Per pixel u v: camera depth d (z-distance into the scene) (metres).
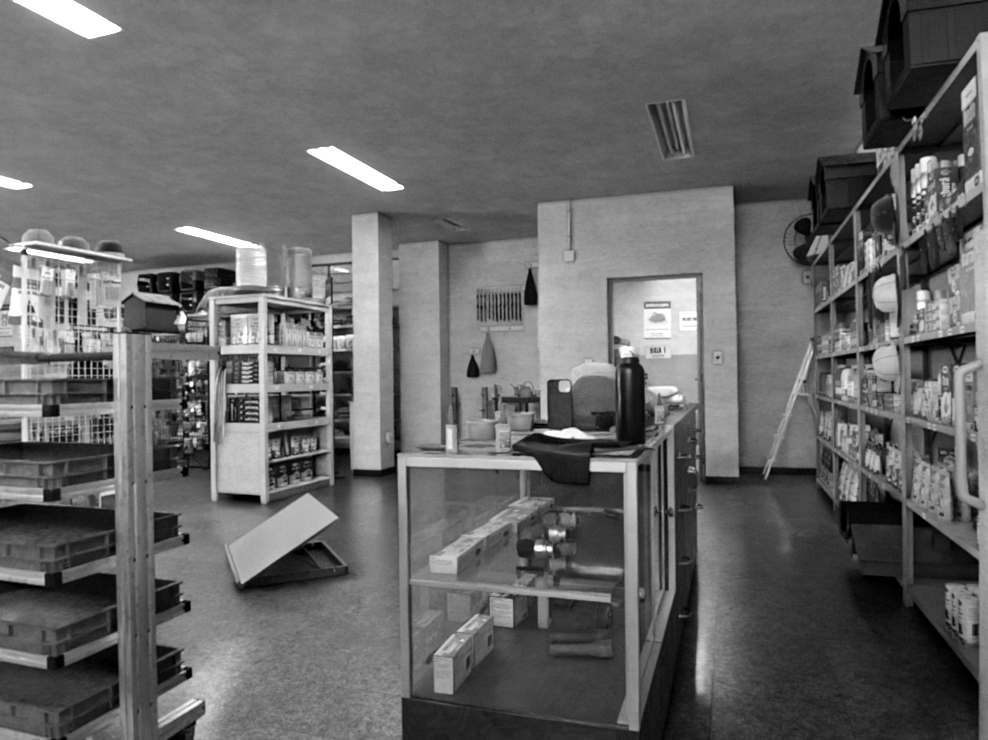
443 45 3.850
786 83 4.397
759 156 5.893
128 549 1.624
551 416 2.305
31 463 1.507
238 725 2.140
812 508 5.483
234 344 6.237
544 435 1.681
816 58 4.042
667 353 10.824
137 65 4.000
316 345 6.930
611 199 7.161
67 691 1.728
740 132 5.300
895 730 2.038
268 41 3.759
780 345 7.377
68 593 1.952
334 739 2.055
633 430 1.710
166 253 9.945
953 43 2.273
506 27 3.659
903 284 2.976
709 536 4.603
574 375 2.570
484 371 9.298
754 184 6.770
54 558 1.502
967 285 2.302
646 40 3.818
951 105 2.637
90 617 1.574
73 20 3.486
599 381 2.254
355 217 7.797
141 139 5.239
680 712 2.193
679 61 4.080
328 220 8.077
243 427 6.136
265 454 6.056
